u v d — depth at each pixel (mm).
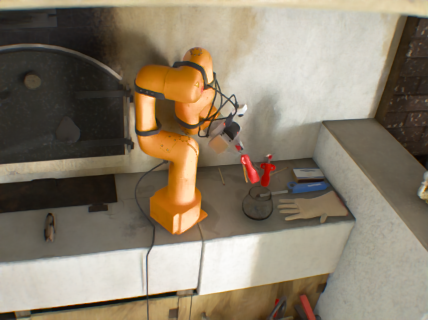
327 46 1362
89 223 1245
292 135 1550
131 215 1291
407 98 1509
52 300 1222
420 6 311
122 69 1225
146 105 1081
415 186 1268
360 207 1350
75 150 1336
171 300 1392
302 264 1440
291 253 1383
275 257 1373
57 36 1115
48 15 1074
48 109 1227
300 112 1496
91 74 1199
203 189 1425
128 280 1253
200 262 1305
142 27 1166
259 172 1532
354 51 1400
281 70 1373
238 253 1309
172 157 1150
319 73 1417
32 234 1183
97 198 1329
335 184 1491
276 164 1582
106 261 1179
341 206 1383
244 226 1302
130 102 1283
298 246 1370
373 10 306
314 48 1354
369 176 1290
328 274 1550
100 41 1157
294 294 1571
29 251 1132
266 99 1425
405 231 1142
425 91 1512
